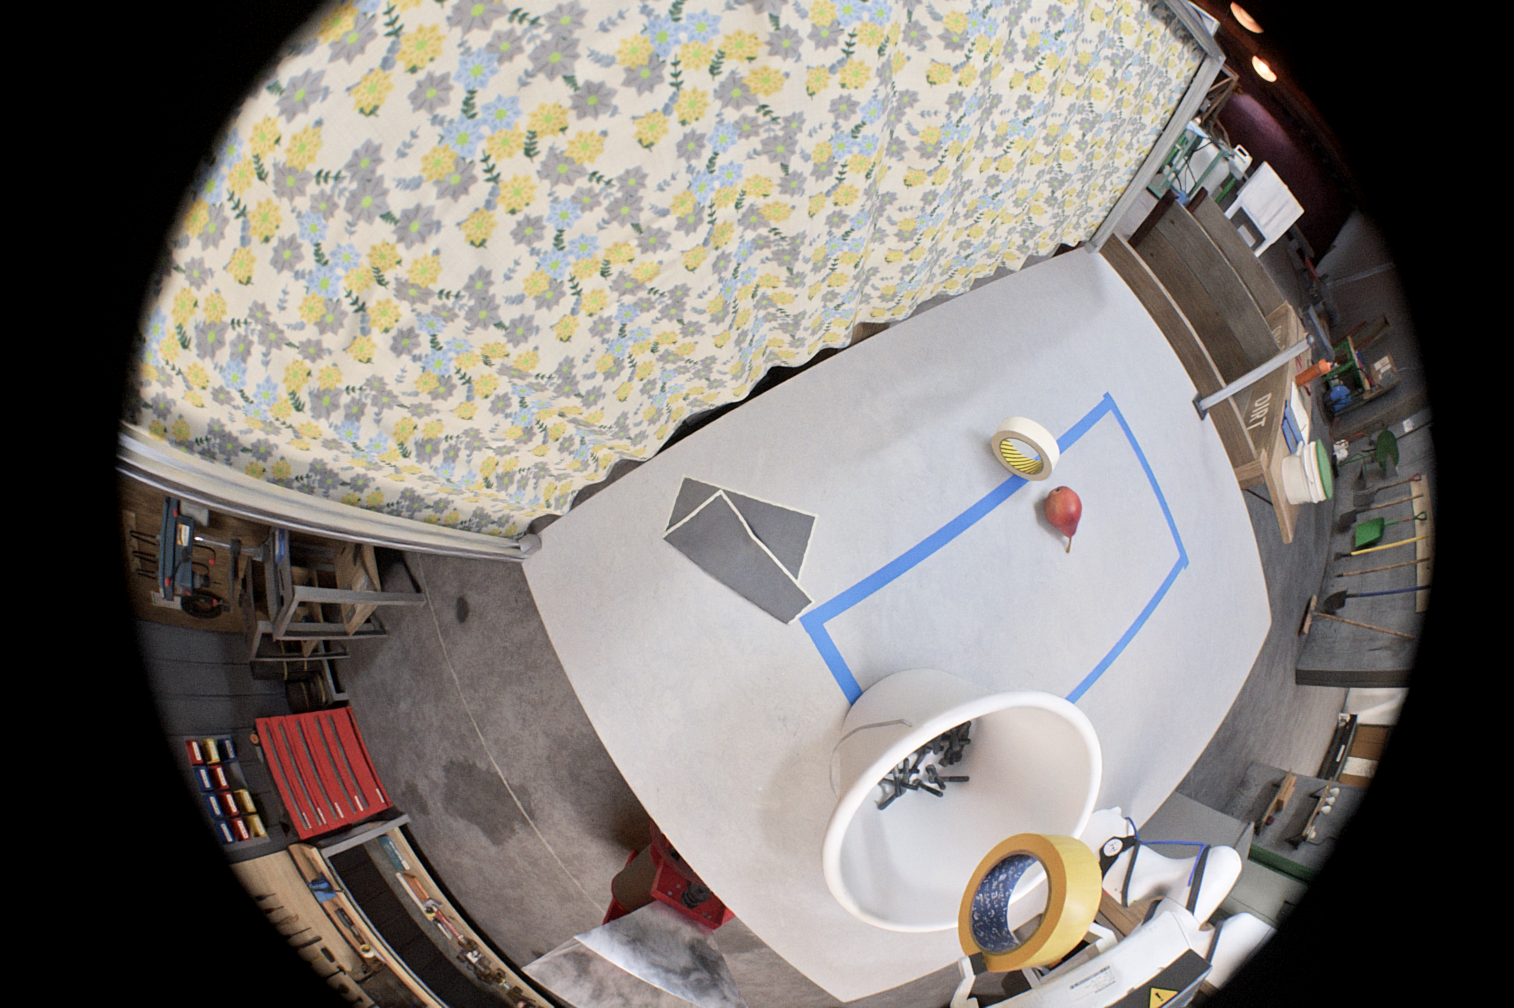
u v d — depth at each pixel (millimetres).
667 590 562
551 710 1210
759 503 580
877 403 604
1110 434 565
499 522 523
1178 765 380
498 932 828
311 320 108
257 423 99
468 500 433
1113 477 547
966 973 78
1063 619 505
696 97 176
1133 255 696
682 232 281
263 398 94
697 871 447
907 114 249
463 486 377
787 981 808
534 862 1022
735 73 167
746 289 416
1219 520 496
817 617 540
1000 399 593
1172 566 495
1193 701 415
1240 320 787
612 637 551
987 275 648
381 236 113
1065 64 162
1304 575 883
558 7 65
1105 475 549
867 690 494
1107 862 270
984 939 106
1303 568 899
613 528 588
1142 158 354
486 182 150
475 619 1306
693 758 501
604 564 577
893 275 512
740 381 569
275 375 99
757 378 615
